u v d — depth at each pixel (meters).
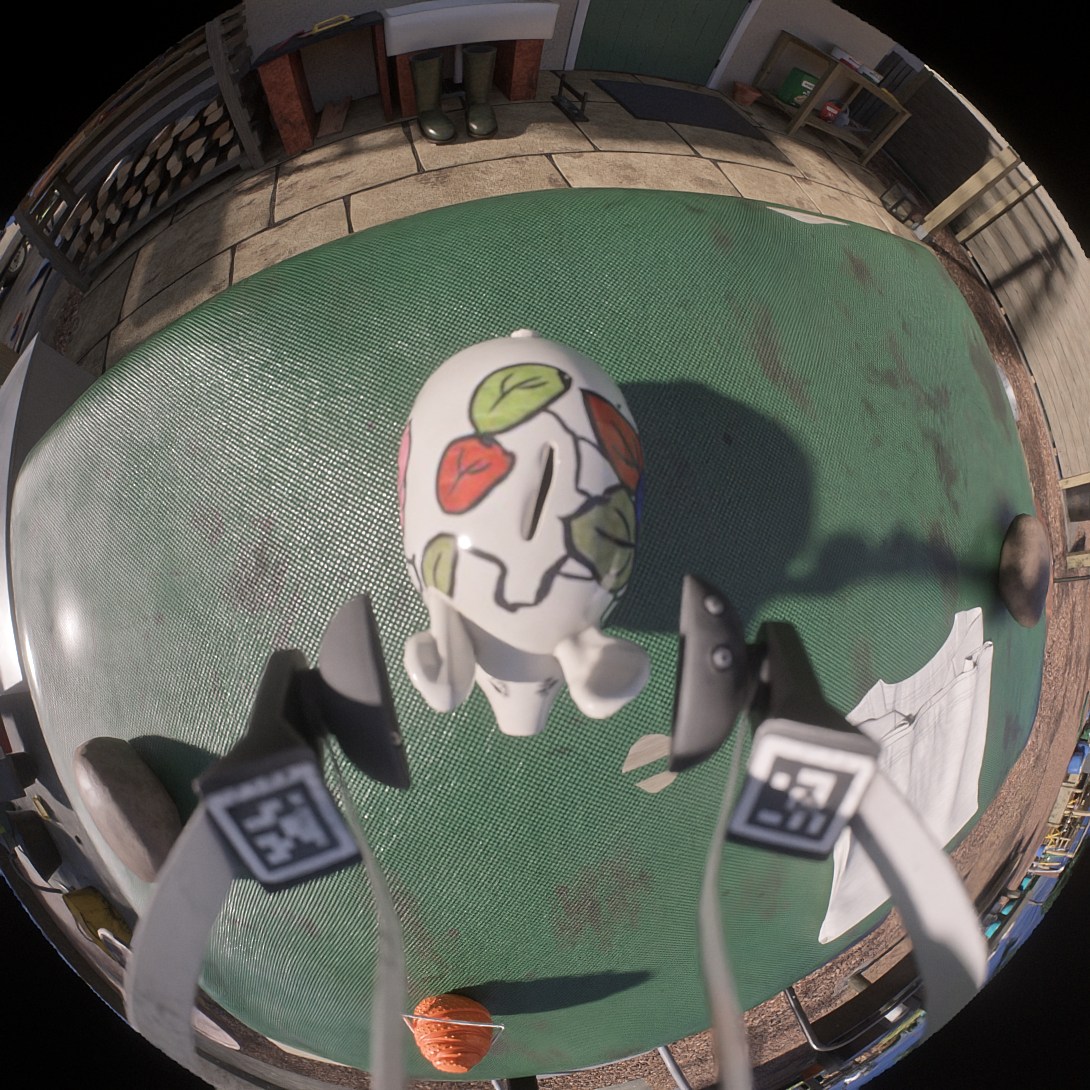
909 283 0.293
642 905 0.227
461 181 1.042
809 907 0.236
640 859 0.229
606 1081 0.805
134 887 0.169
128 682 0.205
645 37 0.884
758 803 0.053
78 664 0.198
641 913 0.226
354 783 0.219
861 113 1.361
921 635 0.262
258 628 0.220
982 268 1.408
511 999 0.210
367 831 0.217
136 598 0.212
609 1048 0.196
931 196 1.444
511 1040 0.202
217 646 0.217
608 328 0.252
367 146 1.034
